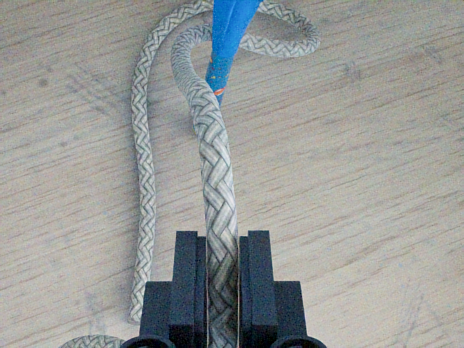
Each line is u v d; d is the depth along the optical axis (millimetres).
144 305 194
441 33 467
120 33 446
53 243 412
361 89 451
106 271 411
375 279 423
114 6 451
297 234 425
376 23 464
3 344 397
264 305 178
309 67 452
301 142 439
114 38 445
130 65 442
